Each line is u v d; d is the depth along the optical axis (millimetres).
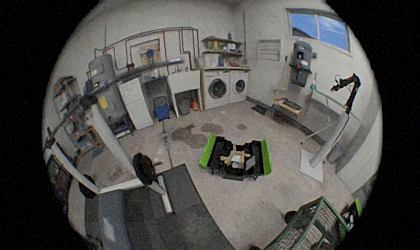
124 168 898
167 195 705
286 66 1193
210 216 584
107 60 628
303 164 831
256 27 1170
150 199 655
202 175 917
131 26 642
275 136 1317
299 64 771
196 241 394
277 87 1534
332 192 357
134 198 619
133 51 1043
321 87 759
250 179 843
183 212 603
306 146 1063
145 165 430
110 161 940
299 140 1188
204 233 458
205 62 1510
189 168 985
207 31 1485
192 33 1396
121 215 213
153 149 1206
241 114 1883
